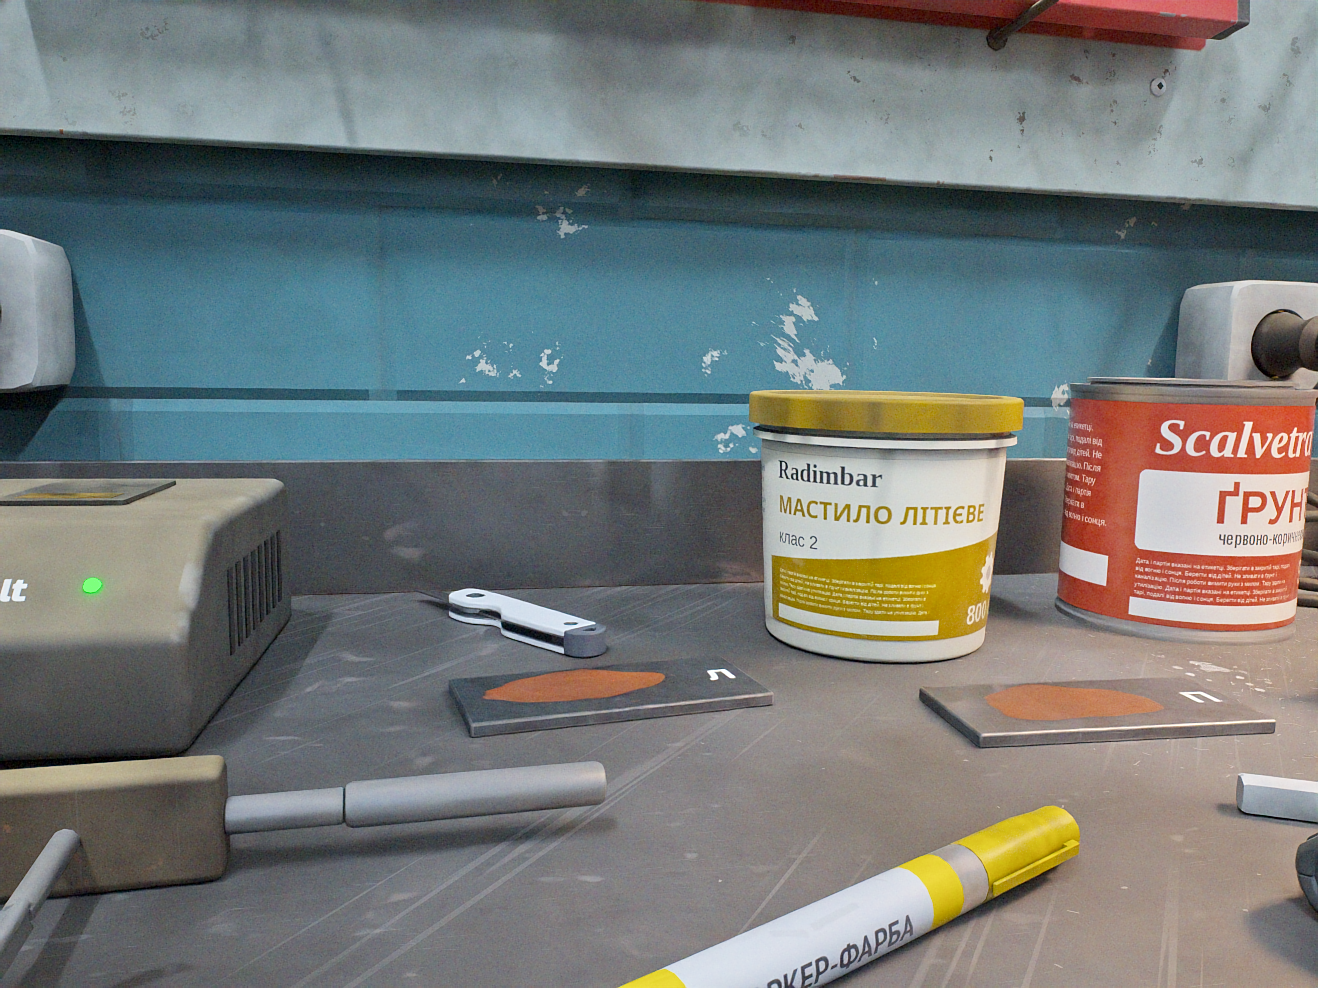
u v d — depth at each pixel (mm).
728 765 316
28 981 200
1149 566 471
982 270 595
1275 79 581
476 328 538
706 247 559
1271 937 224
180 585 313
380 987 201
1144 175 571
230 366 515
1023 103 551
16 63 449
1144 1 517
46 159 485
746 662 425
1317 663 438
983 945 220
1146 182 572
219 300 510
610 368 556
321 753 319
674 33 507
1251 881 249
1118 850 264
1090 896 241
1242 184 585
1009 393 609
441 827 271
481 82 491
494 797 255
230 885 239
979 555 431
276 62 471
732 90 517
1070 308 610
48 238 491
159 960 209
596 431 558
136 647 299
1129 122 565
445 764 313
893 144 538
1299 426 459
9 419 496
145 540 323
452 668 409
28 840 227
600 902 235
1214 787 305
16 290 449
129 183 495
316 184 512
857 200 572
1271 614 466
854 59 528
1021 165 555
